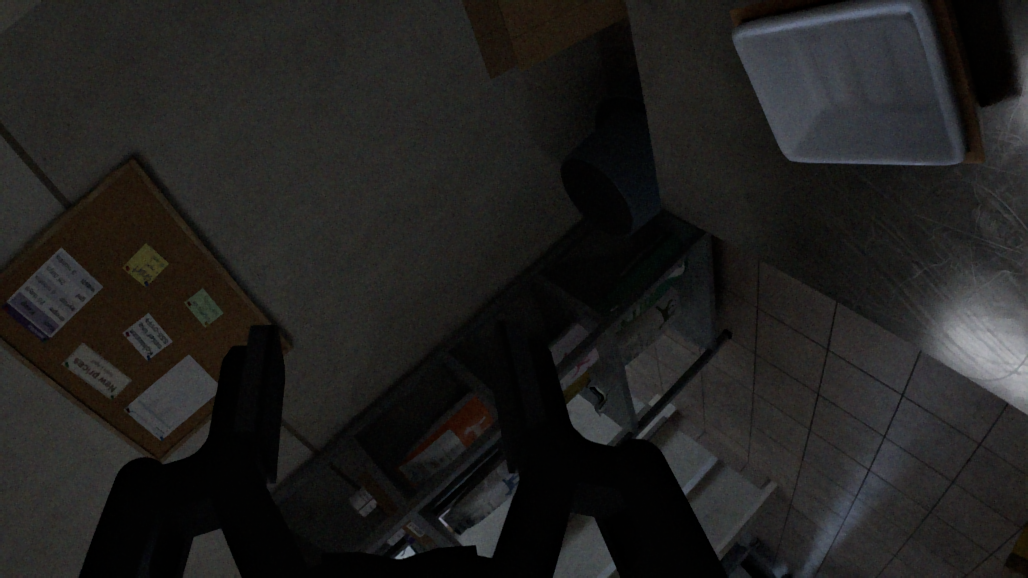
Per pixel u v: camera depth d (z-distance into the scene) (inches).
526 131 70.36
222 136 48.47
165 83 43.21
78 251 44.06
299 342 63.94
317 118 53.43
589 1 62.77
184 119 45.62
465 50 59.82
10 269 40.53
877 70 11.26
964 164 11.85
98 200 43.44
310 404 68.87
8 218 39.38
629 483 5.48
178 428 58.03
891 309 16.73
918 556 94.79
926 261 14.54
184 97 44.76
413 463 73.17
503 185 72.18
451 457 76.93
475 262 75.30
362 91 54.99
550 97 70.12
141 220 46.64
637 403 143.88
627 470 5.58
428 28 55.97
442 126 62.69
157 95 43.24
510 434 6.34
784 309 82.67
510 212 75.04
